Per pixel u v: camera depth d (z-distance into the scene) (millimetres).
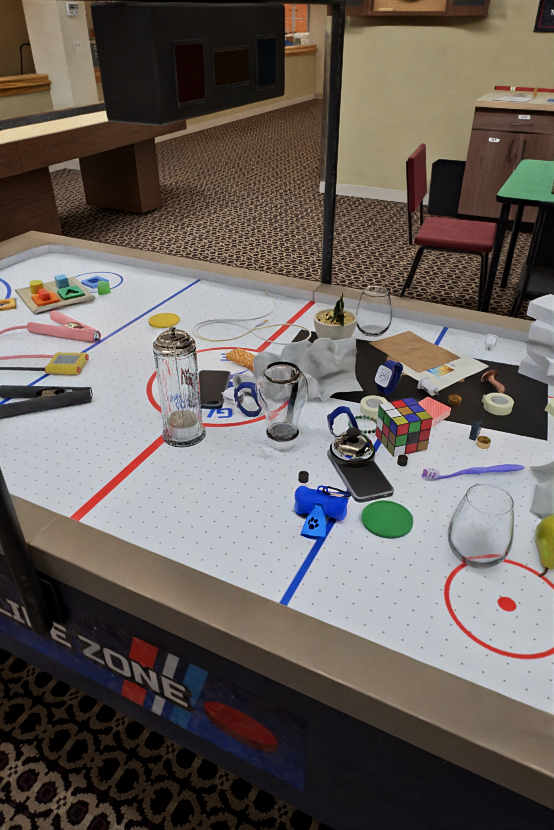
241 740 893
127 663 936
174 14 798
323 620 793
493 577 853
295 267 4009
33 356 1375
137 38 782
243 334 1480
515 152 4313
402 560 880
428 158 5086
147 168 4864
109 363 1373
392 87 4933
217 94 930
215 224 4820
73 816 1279
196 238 4524
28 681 1537
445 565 872
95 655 977
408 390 1271
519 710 661
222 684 830
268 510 968
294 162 6780
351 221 4880
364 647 726
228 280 1757
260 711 821
